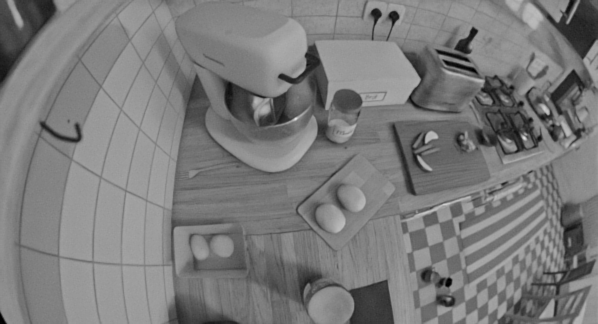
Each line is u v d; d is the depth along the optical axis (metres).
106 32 0.226
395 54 0.596
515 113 0.674
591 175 0.733
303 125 0.432
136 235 0.316
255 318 0.375
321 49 0.585
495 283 1.046
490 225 1.294
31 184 0.091
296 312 0.387
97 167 0.238
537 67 0.696
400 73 0.552
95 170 0.232
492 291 1.016
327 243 0.458
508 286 1.000
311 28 0.627
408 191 0.524
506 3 0.413
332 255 0.451
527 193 1.409
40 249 0.082
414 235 1.306
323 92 0.624
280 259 0.445
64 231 0.139
